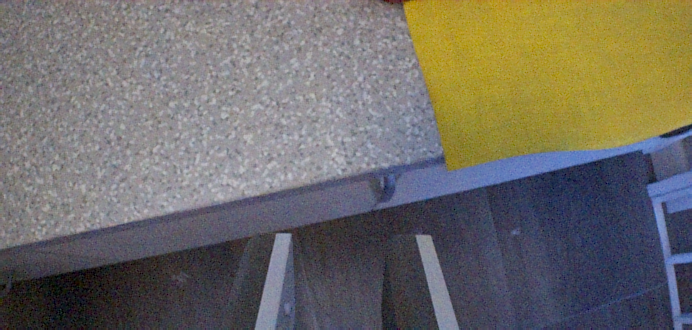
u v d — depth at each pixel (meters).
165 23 0.416
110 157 0.398
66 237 0.396
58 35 0.411
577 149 0.417
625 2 0.439
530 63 0.424
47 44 0.410
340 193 0.797
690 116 0.425
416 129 0.412
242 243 1.282
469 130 0.412
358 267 1.286
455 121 0.413
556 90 0.421
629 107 0.421
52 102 0.402
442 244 1.303
